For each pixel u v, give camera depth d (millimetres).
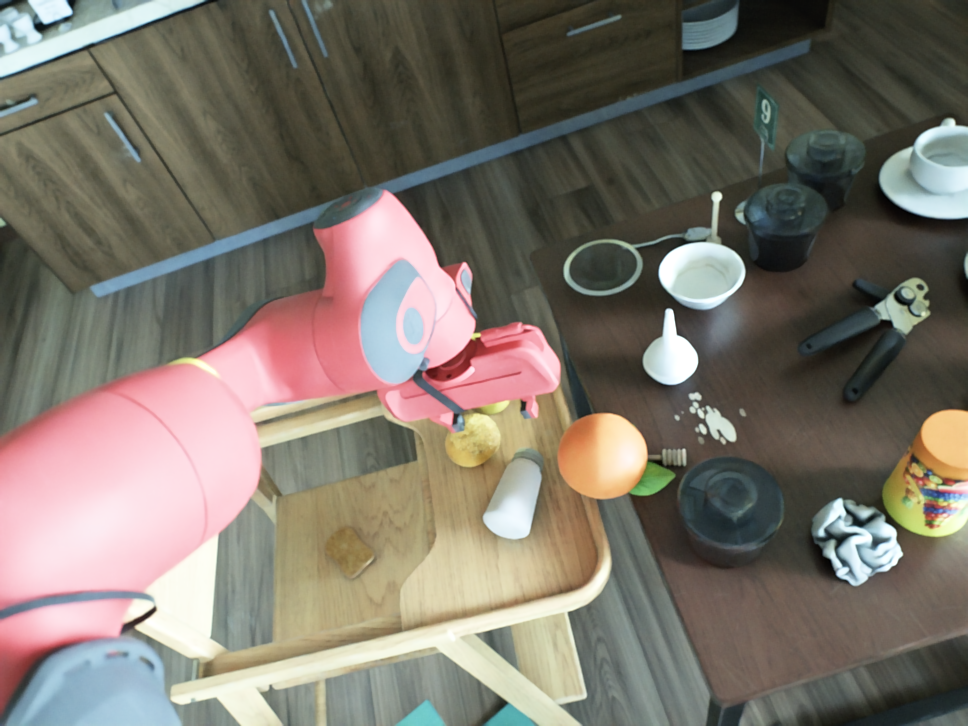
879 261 957
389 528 1109
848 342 894
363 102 2208
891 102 2246
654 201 2226
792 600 728
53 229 2295
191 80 2042
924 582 709
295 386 616
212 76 2047
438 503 919
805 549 755
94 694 292
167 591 823
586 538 844
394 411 808
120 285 2605
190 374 413
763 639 712
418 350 600
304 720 1519
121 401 371
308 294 615
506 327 714
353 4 1985
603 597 1529
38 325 2606
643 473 841
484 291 2164
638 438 790
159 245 2429
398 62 2138
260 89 2106
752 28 2461
